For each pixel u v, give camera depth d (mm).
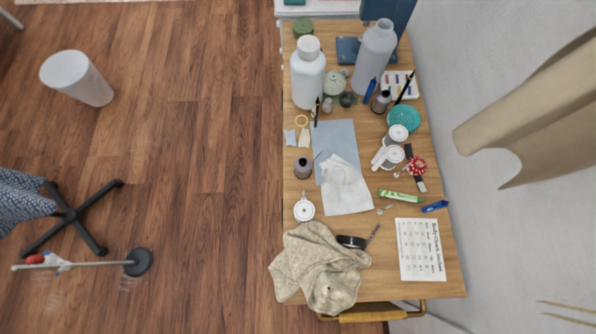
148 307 1304
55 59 1519
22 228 1428
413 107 727
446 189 697
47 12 1994
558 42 387
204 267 1375
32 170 1546
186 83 1786
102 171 1552
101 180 1532
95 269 1362
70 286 1331
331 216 639
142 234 1428
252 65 1851
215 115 1701
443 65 695
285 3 909
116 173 1549
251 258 1395
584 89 258
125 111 1700
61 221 1365
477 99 566
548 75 287
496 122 354
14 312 1286
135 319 1285
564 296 388
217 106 1726
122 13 2005
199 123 1678
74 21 1967
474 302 595
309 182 669
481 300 571
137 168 1562
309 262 527
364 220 637
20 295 1313
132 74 1805
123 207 1478
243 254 1401
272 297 1330
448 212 691
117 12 2008
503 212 502
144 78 1795
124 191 1511
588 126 330
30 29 1931
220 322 1287
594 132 325
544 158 402
